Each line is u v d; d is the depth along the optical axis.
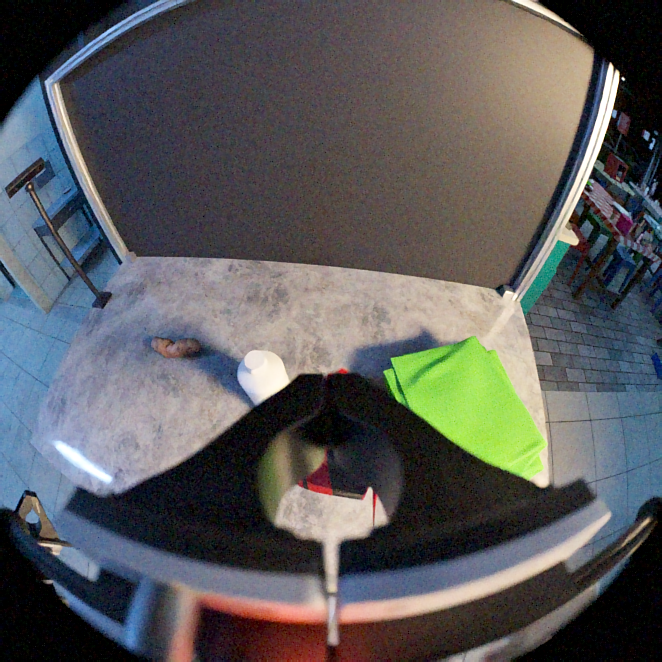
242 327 0.616
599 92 0.187
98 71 0.276
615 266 1.501
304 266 0.726
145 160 0.502
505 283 0.647
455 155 0.424
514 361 0.546
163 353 0.548
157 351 0.554
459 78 0.301
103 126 0.406
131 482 0.402
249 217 0.629
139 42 0.249
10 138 0.746
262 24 0.262
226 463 0.051
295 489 0.420
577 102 0.238
